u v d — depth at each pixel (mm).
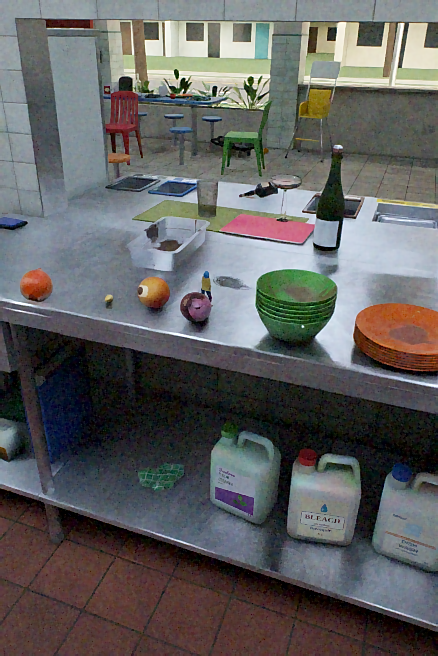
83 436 1938
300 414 1986
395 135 7498
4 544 1793
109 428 1979
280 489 1727
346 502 1446
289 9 1410
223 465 1556
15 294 1407
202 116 8243
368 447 1909
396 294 1442
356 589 1420
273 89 7694
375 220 2245
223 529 1584
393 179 6432
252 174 6559
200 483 1744
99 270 1557
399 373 1061
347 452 1884
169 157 7378
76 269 1561
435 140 7354
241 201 2219
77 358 1866
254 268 1587
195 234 1651
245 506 1580
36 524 1867
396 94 7270
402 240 1823
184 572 1710
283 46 7400
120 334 1244
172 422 2015
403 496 1413
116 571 1709
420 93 7167
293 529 1533
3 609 1593
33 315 1314
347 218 2034
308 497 1463
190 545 1535
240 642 1516
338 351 1177
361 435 1933
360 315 1201
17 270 1548
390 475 1488
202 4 1478
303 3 1393
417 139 7425
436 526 1384
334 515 1476
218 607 1608
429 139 7374
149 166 6865
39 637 1521
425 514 1386
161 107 8405
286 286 1260
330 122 7717
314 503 1468
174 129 6708
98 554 1764
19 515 1901
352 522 1483
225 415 2057
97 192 2309
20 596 1630
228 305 1369
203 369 2051
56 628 1545
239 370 1171
